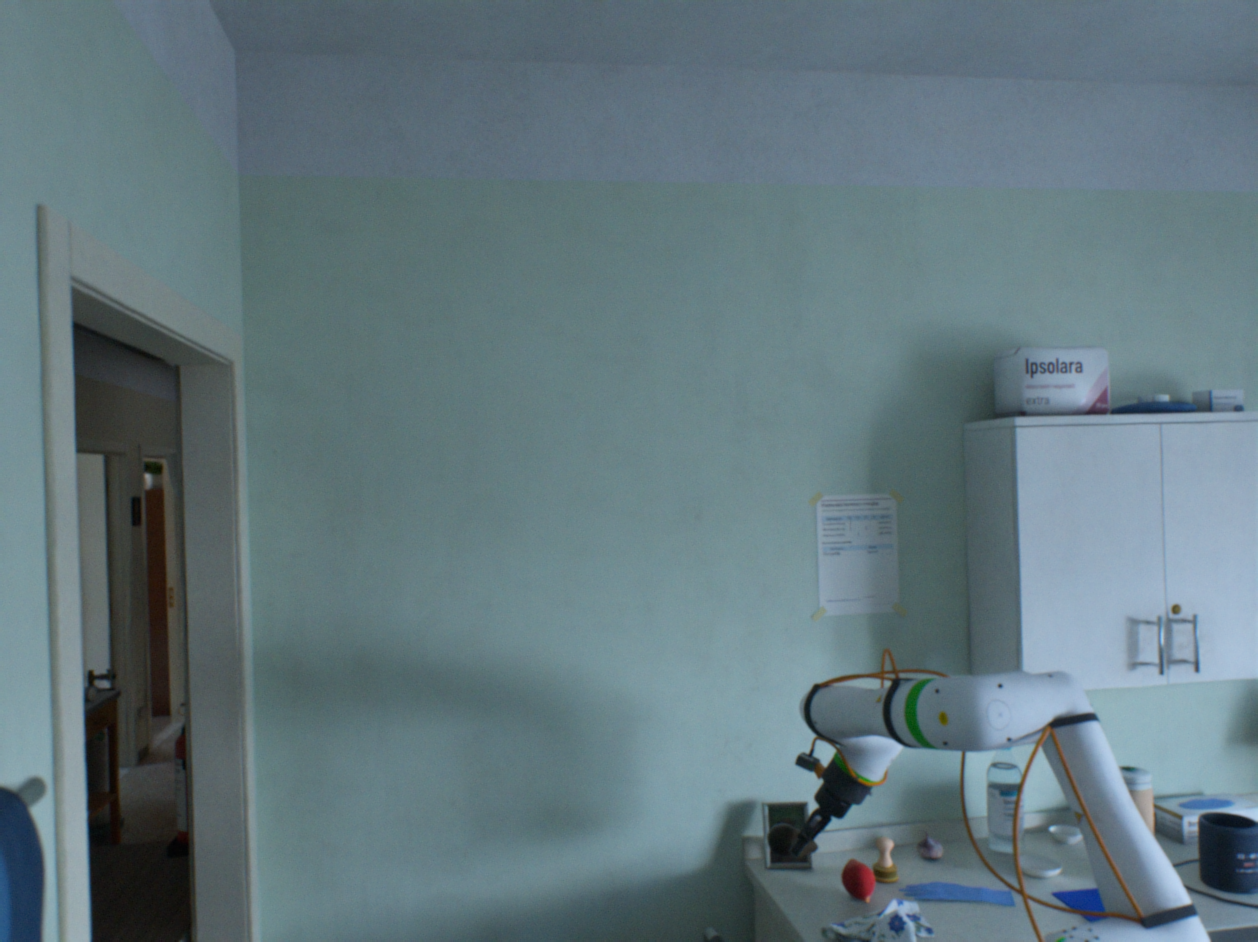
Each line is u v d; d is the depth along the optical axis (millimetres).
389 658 2322
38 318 1163
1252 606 2401
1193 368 2648
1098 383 2401
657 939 2418
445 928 2340
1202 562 2381
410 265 2333
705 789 2438
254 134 2280
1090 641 2335
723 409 2449
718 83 2450
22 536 1103
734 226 2455
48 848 1146
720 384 2448
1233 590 2393
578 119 2396
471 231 2356
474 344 2356
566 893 2384
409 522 2331
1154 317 2631
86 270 1286
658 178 2426
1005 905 2138
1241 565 2397
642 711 2415
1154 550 2361
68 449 1209
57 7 1247
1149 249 2630
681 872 2428
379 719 2318
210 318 1927
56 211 1225
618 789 2405
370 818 2314
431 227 2341
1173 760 2635
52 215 1182
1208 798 2573
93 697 5014
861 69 2485
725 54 2372
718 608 2445
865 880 2174
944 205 2541
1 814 839
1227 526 2391
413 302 2334
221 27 2150
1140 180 2627
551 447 2383
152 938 2093
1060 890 2207
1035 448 2315
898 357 2520
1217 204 2662
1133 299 2622
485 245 2361
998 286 2563
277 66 2289
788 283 2476
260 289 2281
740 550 2454
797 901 2191
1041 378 2378
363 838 2312
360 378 2315
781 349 2472
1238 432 2397
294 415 2291
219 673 2121
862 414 2505
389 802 2321
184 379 2112
